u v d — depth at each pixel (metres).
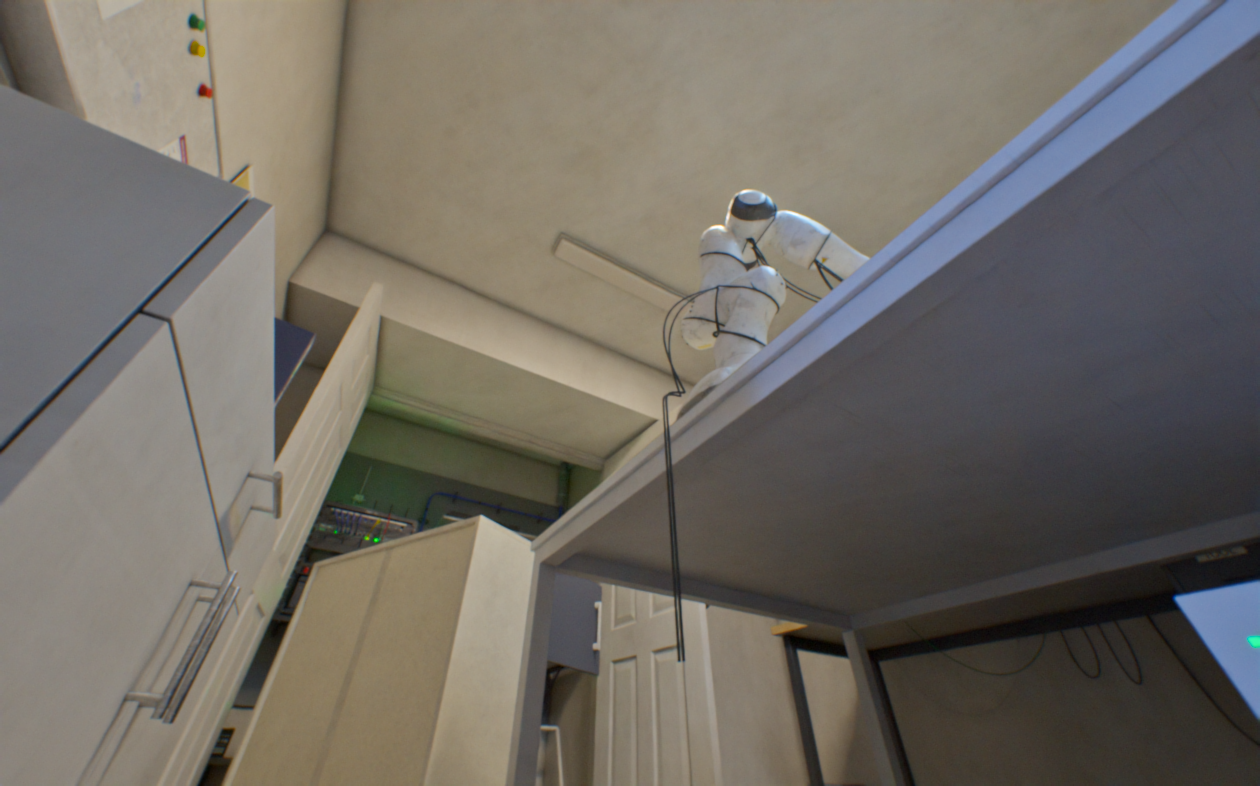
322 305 2.081
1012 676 1.955
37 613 0.317
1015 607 1.784
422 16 1.593
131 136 0.856
